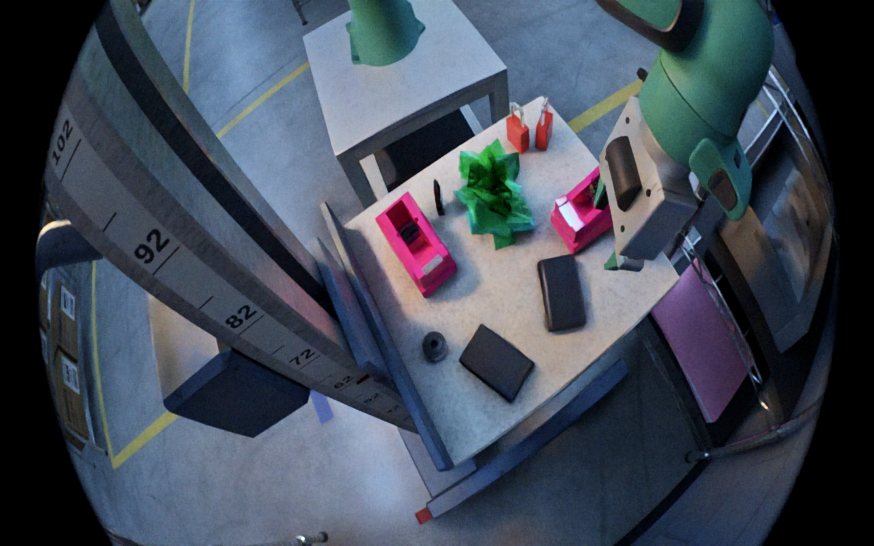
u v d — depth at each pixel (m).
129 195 0.147
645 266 0.543
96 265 1.741
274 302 0.279
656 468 0.943
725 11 0.160
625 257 0.367
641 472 0.951
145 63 0.168
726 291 0.911
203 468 1.179
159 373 0.282
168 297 0.210
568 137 0.643
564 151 0.635
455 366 0.547
